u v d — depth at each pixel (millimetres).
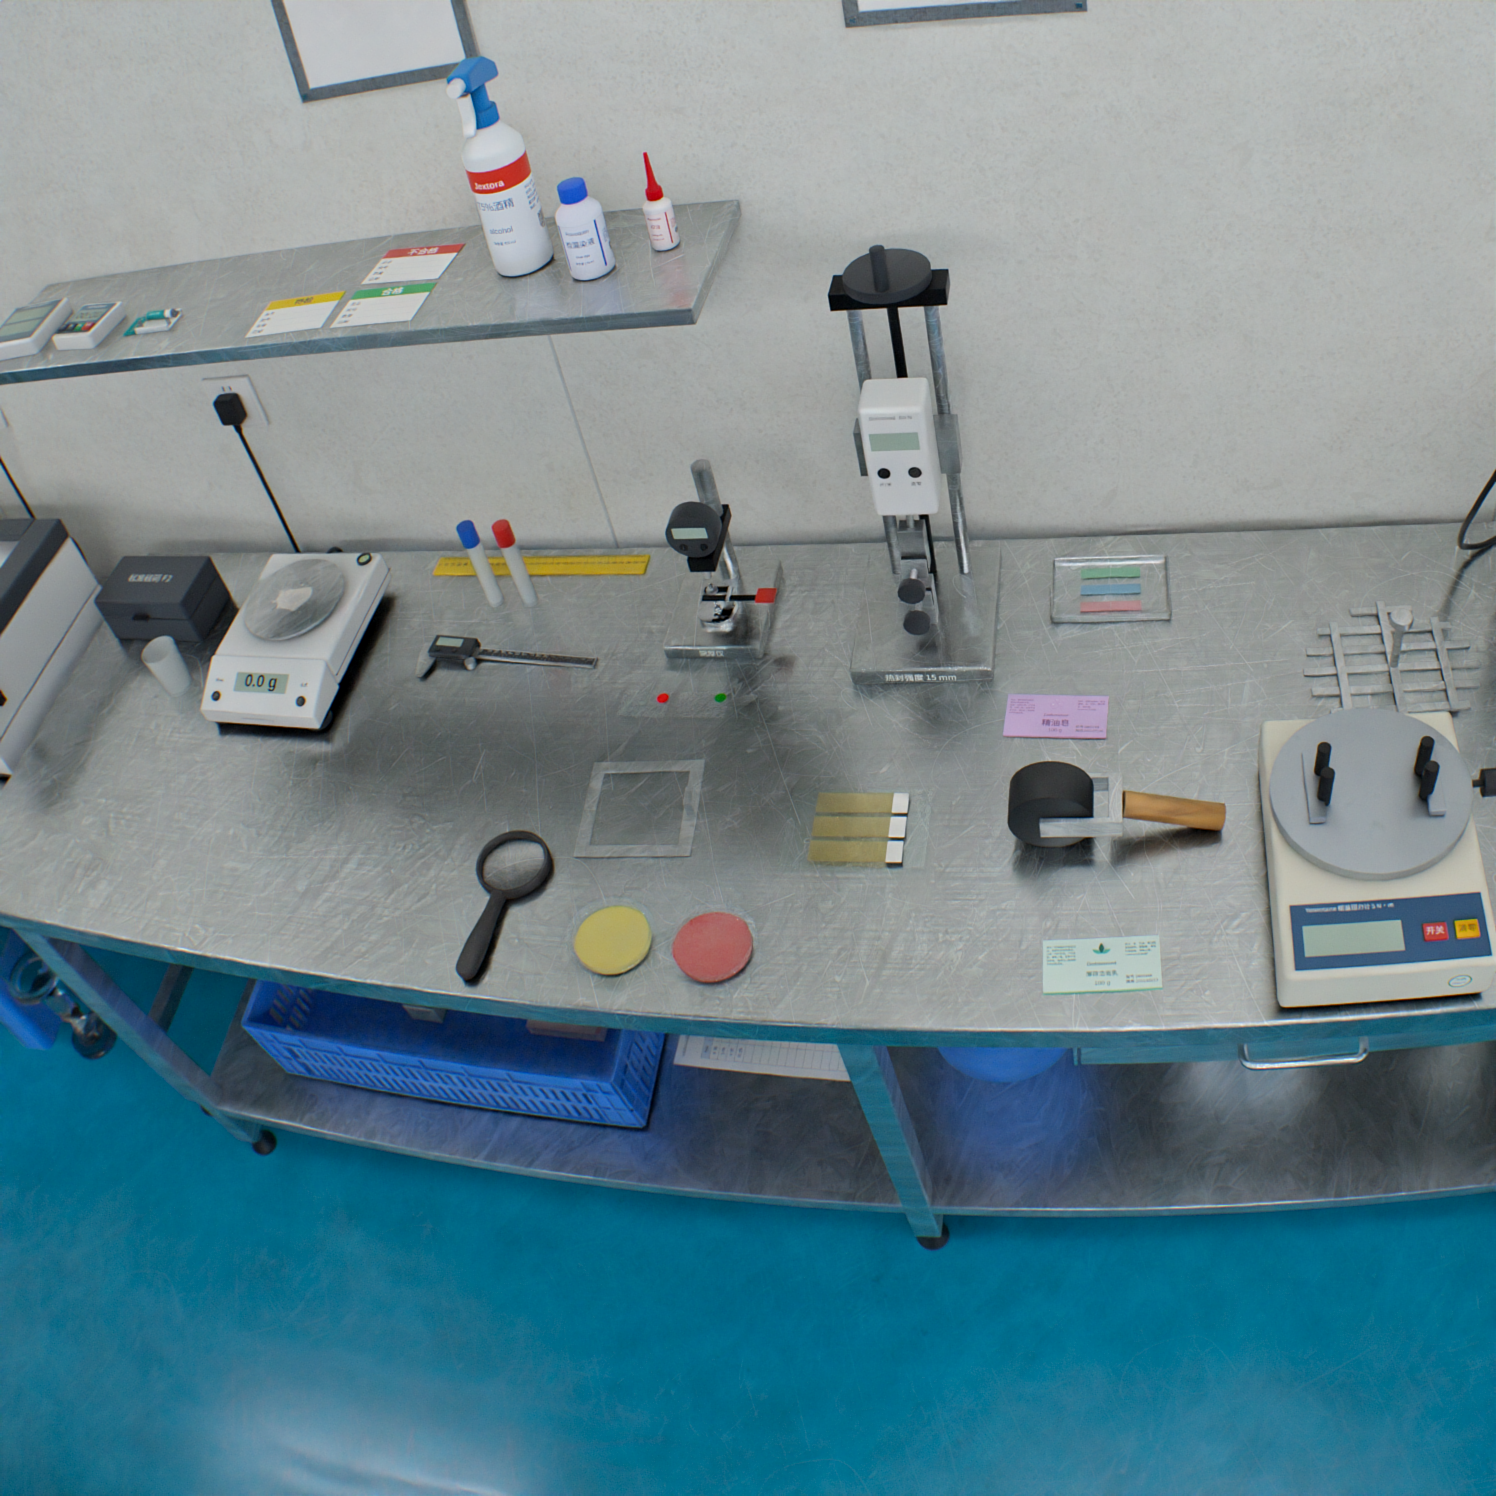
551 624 1628
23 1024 1931
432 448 1689
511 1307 1636
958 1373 1538
